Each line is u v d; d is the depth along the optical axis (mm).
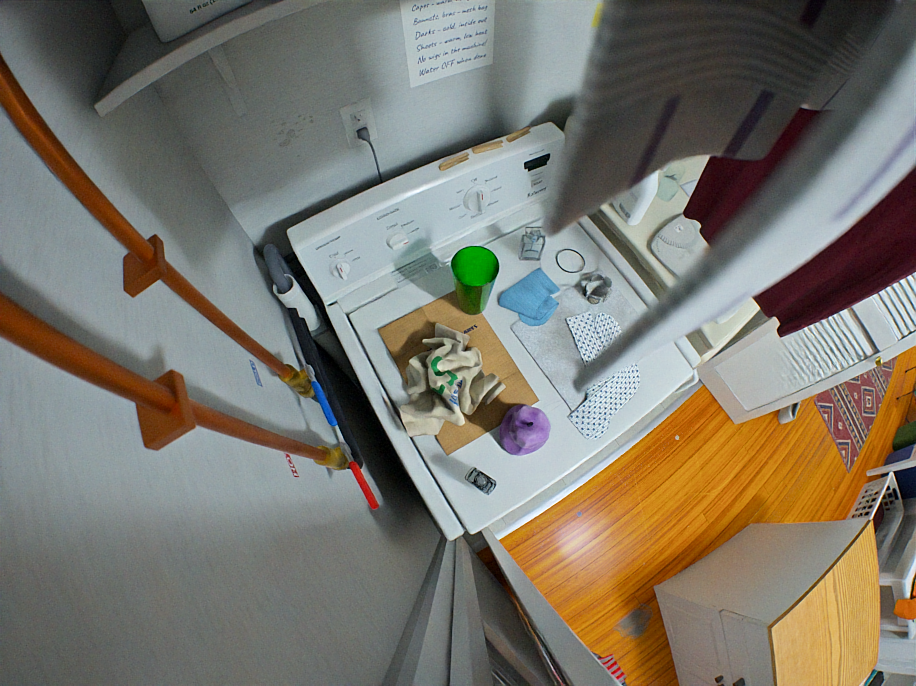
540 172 876
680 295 61
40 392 106
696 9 56
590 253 882
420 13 576
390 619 391
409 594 536
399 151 876
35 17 90
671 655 1148
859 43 96
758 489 1445
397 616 419
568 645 253
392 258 839
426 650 317
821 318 428
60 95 154
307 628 226
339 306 828
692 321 86
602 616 1268
